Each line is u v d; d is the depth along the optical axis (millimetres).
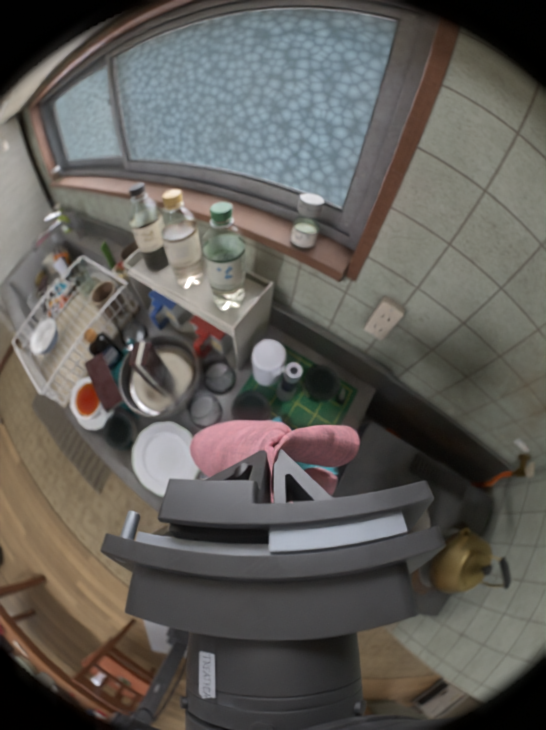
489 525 490
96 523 1020
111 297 533
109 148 462
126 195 467
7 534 752
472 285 271
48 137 355
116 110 277
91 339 460
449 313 337
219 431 254
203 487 74
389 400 633
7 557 648
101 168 531
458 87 68
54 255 810
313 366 590
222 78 203
